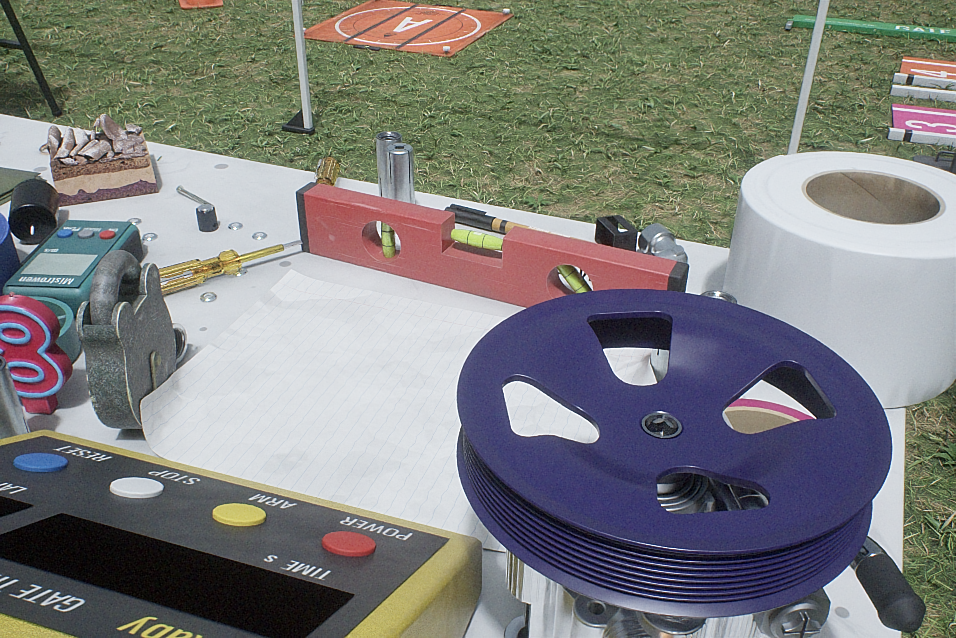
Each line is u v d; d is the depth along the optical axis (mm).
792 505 278
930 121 3077
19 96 3256
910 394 546
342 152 2841
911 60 3689
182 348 587
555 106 3220
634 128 3039
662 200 2556
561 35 4012
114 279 475
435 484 490
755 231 546
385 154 752
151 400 511
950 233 514
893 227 519
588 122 3085
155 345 521
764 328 364
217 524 368
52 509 356
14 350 515
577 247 614
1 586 287
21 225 708
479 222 746
